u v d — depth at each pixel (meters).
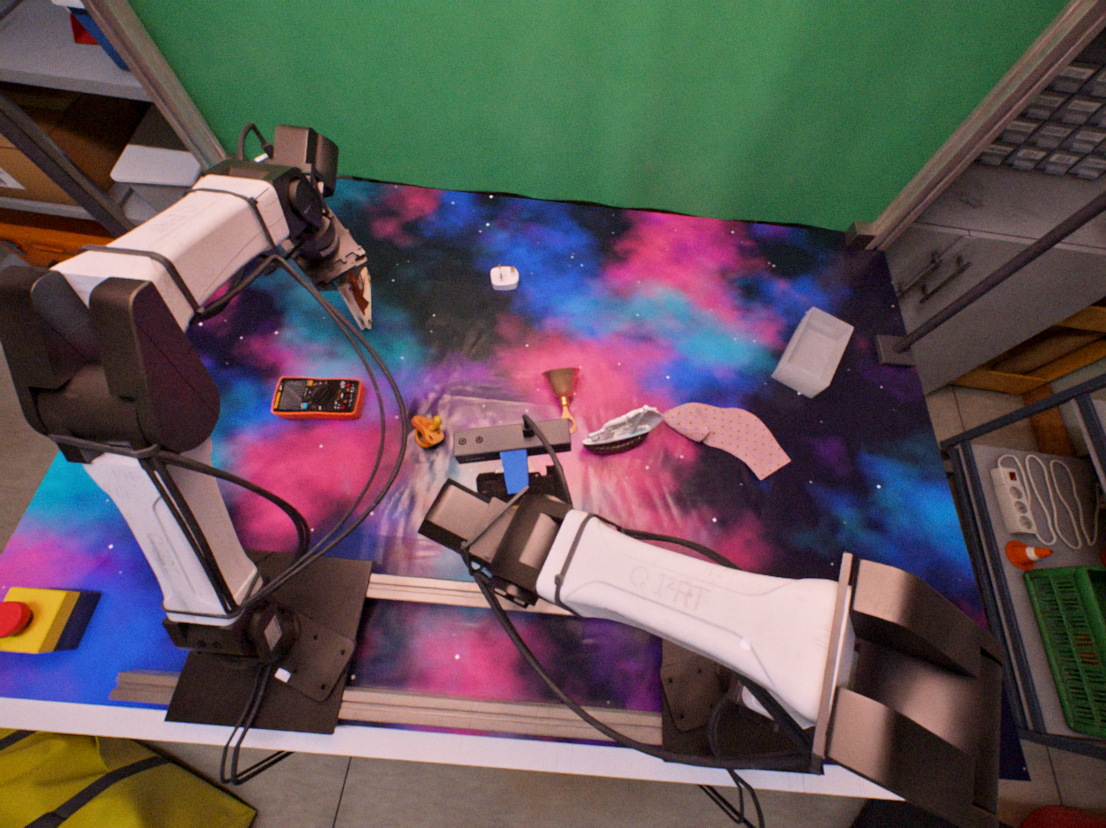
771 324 0.860
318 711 0.545
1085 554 1.393
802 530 0.705
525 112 0.797
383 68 0.748
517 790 1.239
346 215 0.907
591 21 0.670
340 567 0.611
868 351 0.848
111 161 1.330
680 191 0.919
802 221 0.966
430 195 0.942
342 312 0.815
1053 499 1.460
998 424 1.393
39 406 0.309
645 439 0.751
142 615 0.606
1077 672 1.192
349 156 0.909
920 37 0.657
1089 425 1.162
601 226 0.935
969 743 0.220
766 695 0.292
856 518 0.718
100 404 0.310
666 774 0.572
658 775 0.571
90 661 0.582
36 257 1.618
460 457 0.479
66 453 0.328
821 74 0.706
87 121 1.253
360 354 0.476
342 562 0.613
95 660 0.583
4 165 1.193
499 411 0.755
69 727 0.556
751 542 0.693
